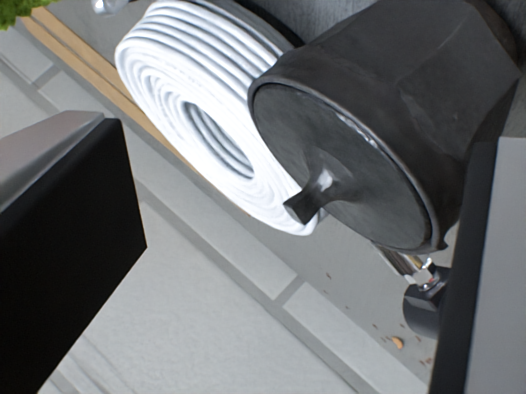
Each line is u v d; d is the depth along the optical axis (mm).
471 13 261
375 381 777
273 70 263
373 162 247
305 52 258
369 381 777
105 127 70
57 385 789
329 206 310
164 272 832
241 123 401
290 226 478
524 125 316
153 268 834
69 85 933
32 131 68
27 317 60
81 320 68
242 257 835
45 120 71
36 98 928
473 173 57
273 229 736
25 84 937
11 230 57
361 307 711
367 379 778
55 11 733
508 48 279
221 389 779
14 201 60
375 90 240
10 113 920
